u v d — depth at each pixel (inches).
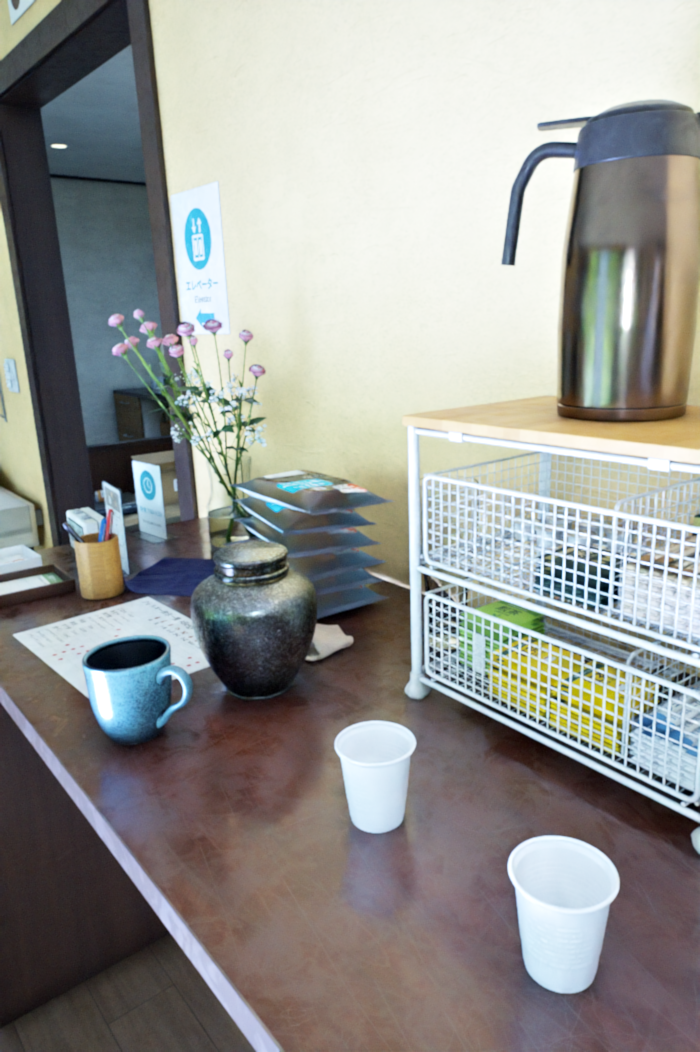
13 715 36.37
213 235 61.25
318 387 54.15
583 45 33.85
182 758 30.79
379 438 49.92
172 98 62.22
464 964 20.73
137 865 25.02
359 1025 19.08
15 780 61.16
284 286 55.04
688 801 25.17
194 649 40.80
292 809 27.37
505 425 28.10
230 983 20.41
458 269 41.86
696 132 26.02
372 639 41.42
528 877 21.02
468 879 23.76
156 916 72.07
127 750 31.51
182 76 60.38
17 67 86.05
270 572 33.95
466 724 32.60
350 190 47.53
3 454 127.12
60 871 65.10
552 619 41.37
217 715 34.02
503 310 39.97
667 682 24.94
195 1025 64.00
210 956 21.28
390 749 27.27
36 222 100.64
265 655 33.48
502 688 31.07
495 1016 19.21
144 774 29.80
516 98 36.99
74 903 66.50
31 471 116.04
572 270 27.81
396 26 42.09
